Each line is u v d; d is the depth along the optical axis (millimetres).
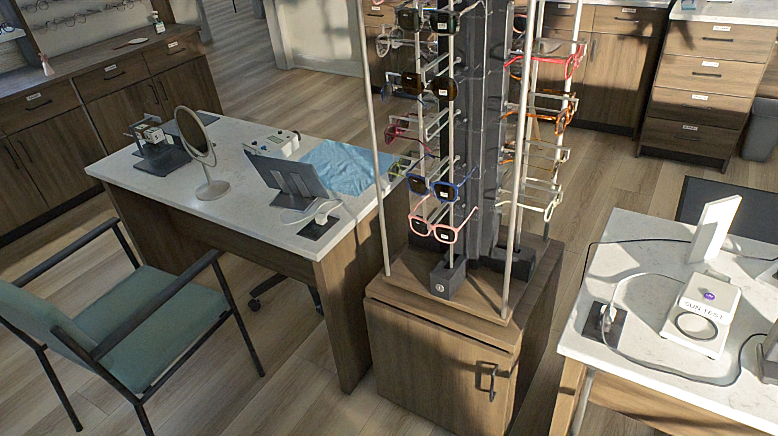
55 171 2934
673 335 1087
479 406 1498
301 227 1544
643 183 2924
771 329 1010
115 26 3417
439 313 1401
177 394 1972
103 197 3240
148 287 1816
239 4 7549
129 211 2127
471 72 991
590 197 2849
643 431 1714
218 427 1843
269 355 2096
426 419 1808
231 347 2146
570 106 1115
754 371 1025
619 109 3246
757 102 3051
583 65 3211
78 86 2921
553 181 1438
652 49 2954
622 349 1092
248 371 2038
